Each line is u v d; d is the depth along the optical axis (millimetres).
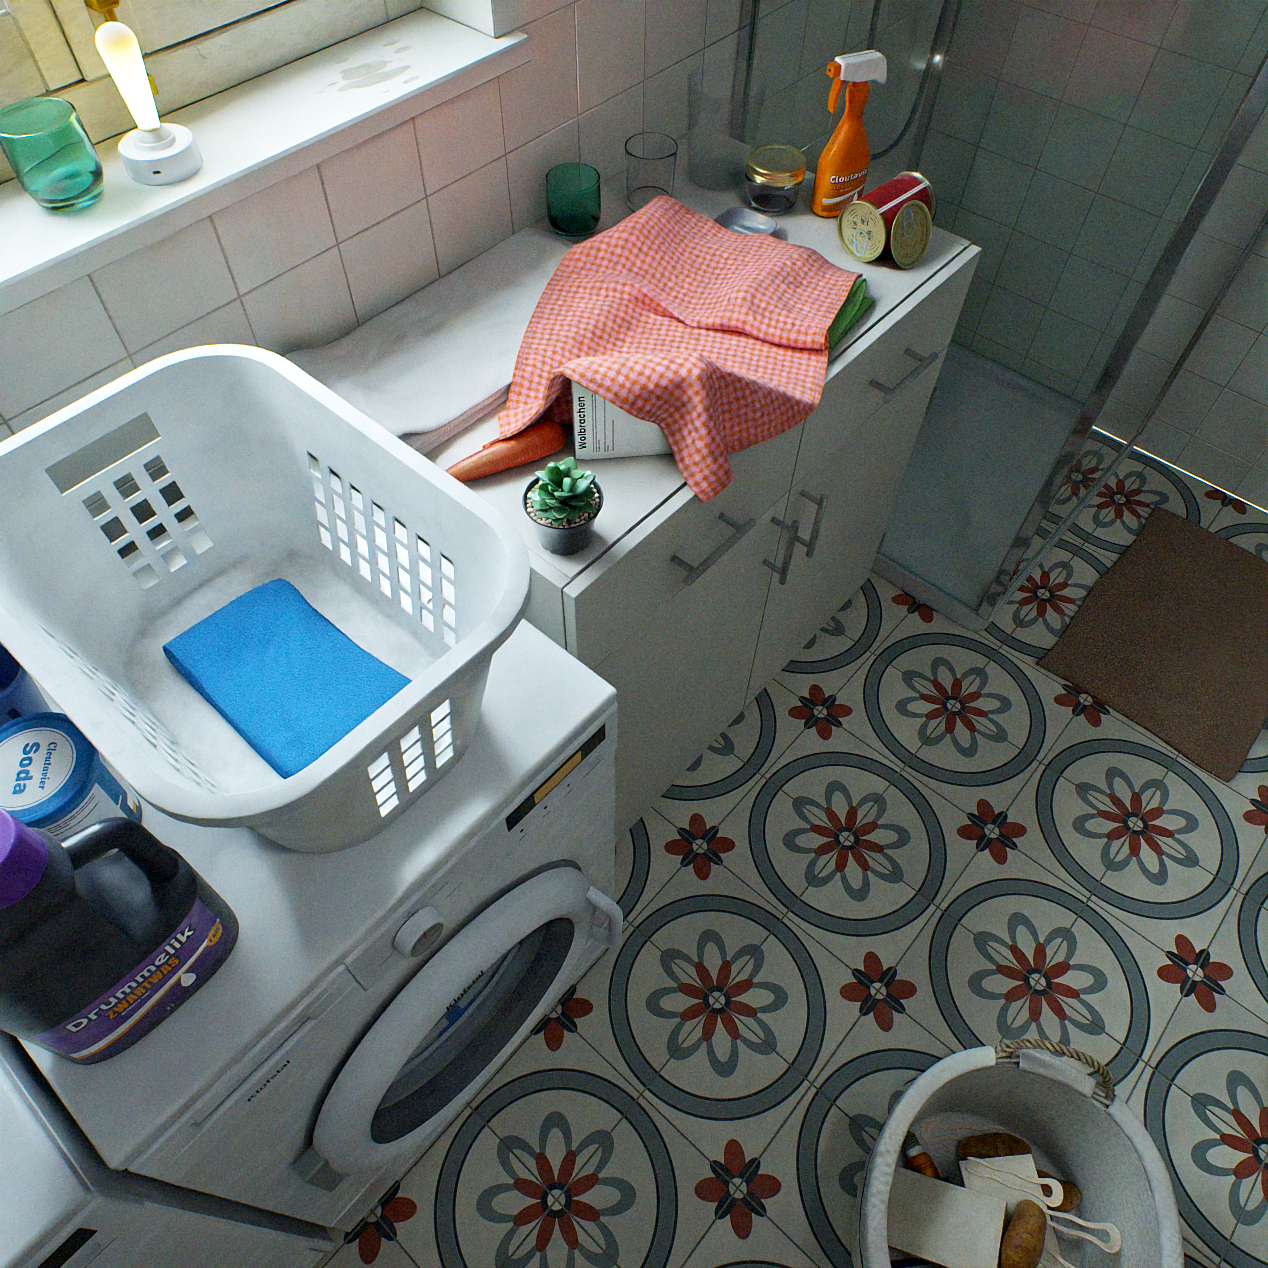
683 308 1318
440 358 1233
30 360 999
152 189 1008
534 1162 1490
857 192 1448
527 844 1062
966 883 1757
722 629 1492
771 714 1967
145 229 984
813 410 1216
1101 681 2007
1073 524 2279
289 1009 823
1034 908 1730
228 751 950
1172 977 1659
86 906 652
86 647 946
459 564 882
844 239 1403
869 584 2169
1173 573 2184
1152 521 2274
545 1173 1481
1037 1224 1309
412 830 905
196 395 964
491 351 1240
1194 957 1679
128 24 1022
